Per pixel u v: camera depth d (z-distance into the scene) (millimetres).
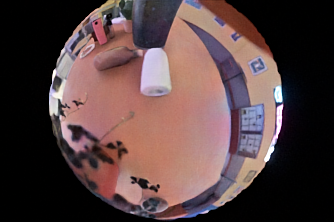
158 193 66
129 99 102
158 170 88
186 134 119
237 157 1225
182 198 67
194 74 156
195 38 239
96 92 83
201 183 99
